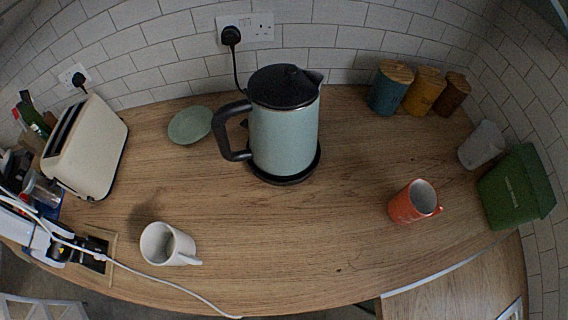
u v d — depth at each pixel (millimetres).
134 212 417
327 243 385
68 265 320
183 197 440
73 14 262
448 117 552
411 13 389
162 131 544
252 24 427
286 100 282
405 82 435
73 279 302
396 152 492
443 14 367
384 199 427
